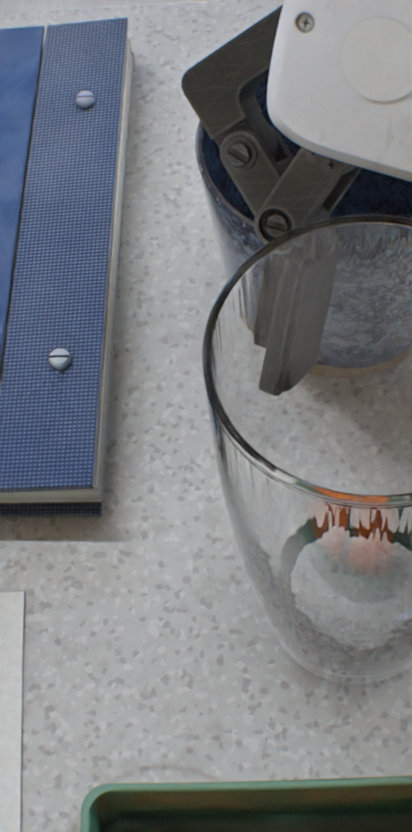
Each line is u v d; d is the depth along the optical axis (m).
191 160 0.522
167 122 0.533
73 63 0.524
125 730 0.407
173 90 0.542
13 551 0.441
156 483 0.450
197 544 0.438
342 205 0.490
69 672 0.418
